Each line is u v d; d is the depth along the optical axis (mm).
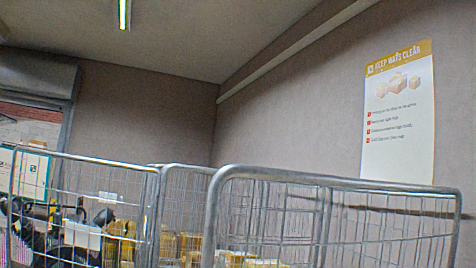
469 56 926
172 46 3097
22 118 7469
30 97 3287
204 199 4025
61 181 3386
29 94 3286
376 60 1426
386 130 1302
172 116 3993
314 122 1885
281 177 587
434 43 1091
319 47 1960
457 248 853
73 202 3419
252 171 564
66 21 2598
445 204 947
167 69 3850
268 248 2158
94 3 2267
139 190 3739
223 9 2282
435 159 1028
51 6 2292
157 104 3938
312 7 2104
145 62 3654
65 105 3422
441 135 1018
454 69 990
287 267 1510
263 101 2717
